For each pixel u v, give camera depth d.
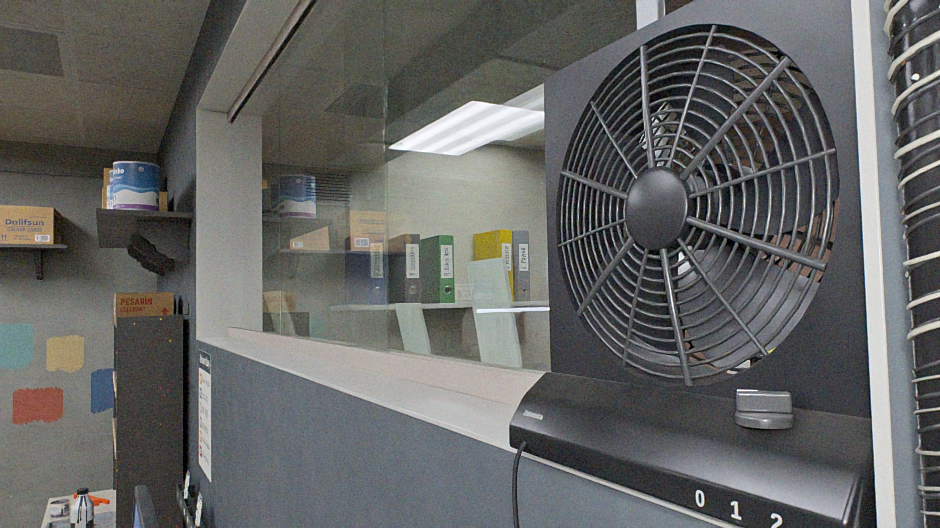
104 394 4.149
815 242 0.426
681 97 0.427
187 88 2.792
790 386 0.362
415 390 0.908
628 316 0.470
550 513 0.512
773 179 0.408
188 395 2.686
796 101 2.834
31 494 3.929
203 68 2.341
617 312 0.520
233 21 1.797
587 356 0.514
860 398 0.328
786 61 0.365
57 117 3.523
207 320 2.478
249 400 1.567
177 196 3.144
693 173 0.450
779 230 0.366
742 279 0.431
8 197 3.948
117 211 2.448
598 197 0.499
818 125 0.349
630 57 0.477
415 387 0.940
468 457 0.627
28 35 2.450
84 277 4.127
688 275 0.450
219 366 1.975
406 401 0.811
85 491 2.571
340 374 1.127
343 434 0.954
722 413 0.387
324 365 1.292
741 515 0.341
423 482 0.715
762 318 0.413
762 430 0.357
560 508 0.501
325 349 1.405
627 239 0.498
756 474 0.340
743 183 0.385
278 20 1.728
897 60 0.245
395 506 0.783
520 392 0.748
